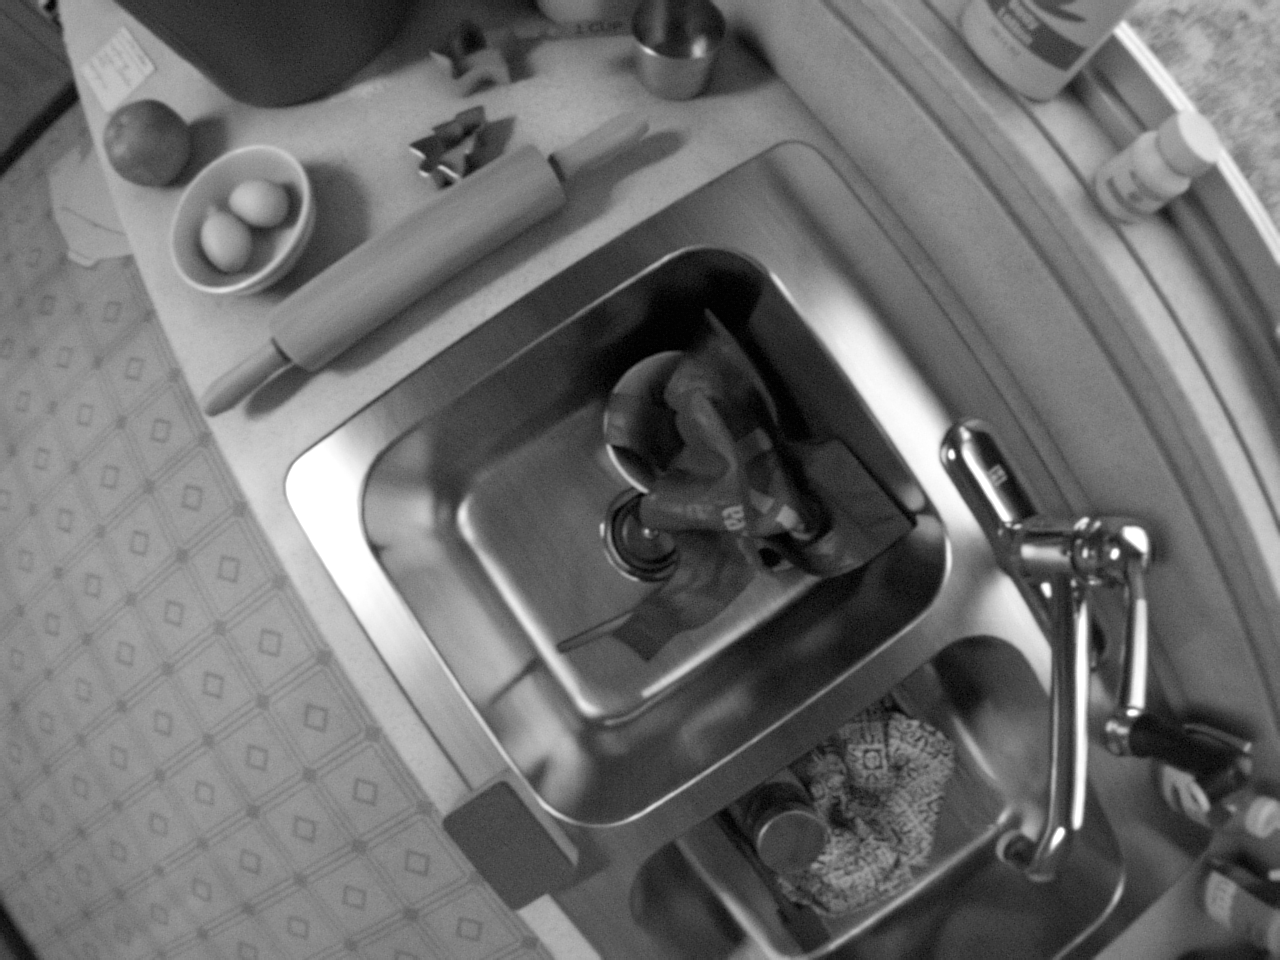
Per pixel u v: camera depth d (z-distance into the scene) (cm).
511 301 45.6
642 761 51.2
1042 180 30.4
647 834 42.6
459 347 44.9
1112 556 32.4
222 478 136.6
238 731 132.5
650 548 64.6
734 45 47.1
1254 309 27.7
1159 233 29.6
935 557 45.7
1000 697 51.0
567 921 42.5
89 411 137.9
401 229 39.9
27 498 136.3
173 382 138.2
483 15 47.5
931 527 45.7
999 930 48.5
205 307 45.7
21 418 137.9
